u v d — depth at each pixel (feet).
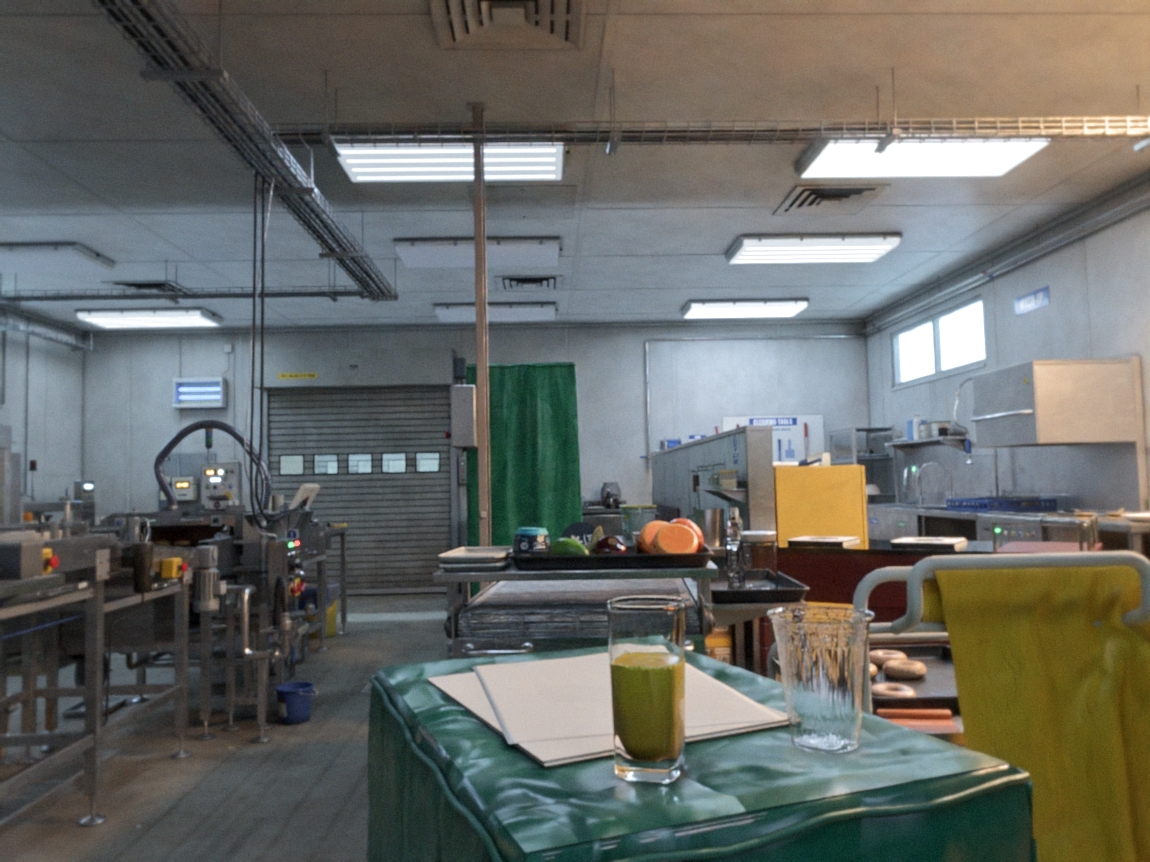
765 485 13.998
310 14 10.946
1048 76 13.149
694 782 2.352
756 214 19.659
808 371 32.854
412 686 3.492
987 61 12.624
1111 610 4.696
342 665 19.200
